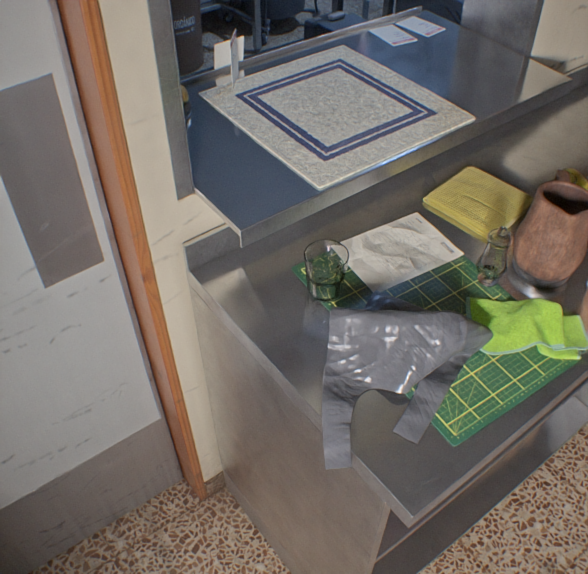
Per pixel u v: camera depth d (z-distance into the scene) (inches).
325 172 42.87
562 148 57.49
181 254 45.23
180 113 37.60
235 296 43.81
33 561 62.48
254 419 48.76
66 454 55.56
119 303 48.64
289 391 39.40
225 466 66.25
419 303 43.35
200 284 44.62
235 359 45.68
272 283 44.72
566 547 66.19
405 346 37.67
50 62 33.79
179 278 46.61
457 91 51.57
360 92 50.77
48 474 55.62
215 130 46.85
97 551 65.72
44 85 34.34
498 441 35.91
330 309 42.91
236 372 46.96
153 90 35.61
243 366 44.86
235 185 42.04
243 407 49.77
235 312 42.78
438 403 37.31
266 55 55.23
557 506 69.63
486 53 56.95
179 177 40.61
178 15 129.54
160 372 54.02
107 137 35.60
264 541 66.99
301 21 162.06
